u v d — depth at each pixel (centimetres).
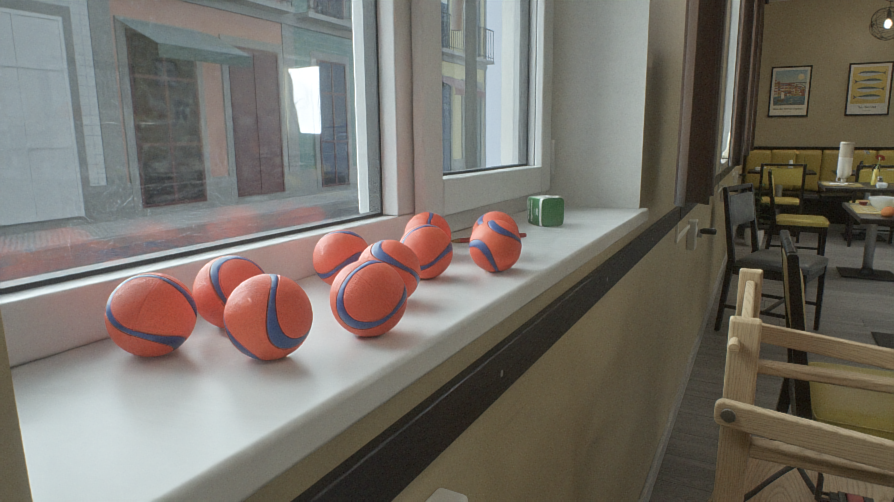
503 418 69.6
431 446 51.0
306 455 35.6
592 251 93.2
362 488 42.1
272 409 36.0
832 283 460.2
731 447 82.2
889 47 693.5
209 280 48.7
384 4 82.3
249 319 41.0
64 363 43.7
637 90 131.6
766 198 655.0
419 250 66.2
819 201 717.5
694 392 266.1
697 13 124.1
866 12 698.2
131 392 38.6
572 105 139.1
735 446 81.9
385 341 48.1
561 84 139.5
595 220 117.3
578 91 137.9
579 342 97.9
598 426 116.8
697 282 296.1
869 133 717.9
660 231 159.8
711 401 256.8
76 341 46.7
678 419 240.8
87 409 36.1
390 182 87.0
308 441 35.6
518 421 74.4
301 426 35.0
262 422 34.4
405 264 56.2
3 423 22.2
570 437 98.0
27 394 38.3
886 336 331.3
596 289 99.8
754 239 365.7
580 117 138.7
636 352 149.4
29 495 23.3
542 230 105.2
